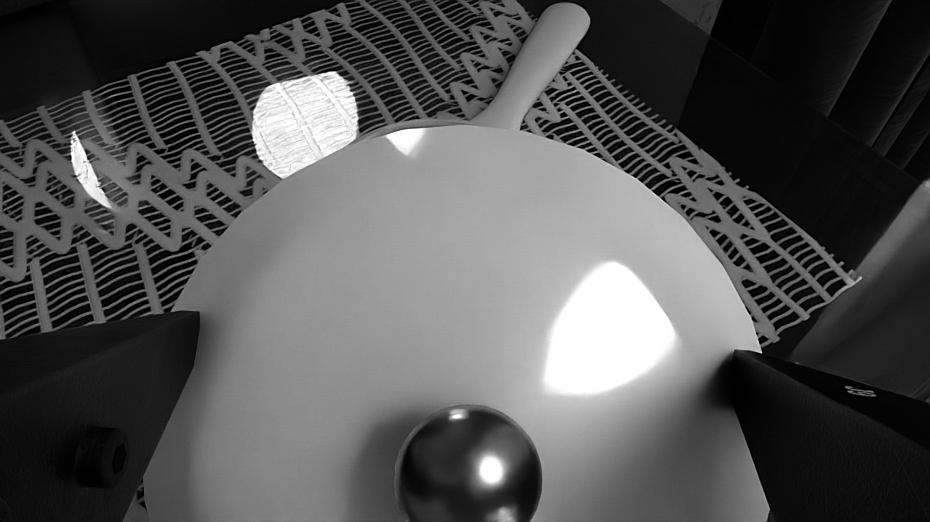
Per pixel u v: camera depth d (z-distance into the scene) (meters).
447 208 0.103
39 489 0.066
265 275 0.103
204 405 0.101
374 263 0.102
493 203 0.104
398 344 0.100
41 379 0.065
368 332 0.100
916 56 0.541
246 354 0.101
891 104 0.579
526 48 0.397
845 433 0.075
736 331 0.109
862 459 0.072
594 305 0.102
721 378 0.104
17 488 0.062
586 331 0.101
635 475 0.100
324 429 0.099
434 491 0.080
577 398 0.100
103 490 0.078
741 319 0.111
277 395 0.100
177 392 0.098
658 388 0.102
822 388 0.084
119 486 0.082
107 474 0.072
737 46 0.467
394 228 0.103
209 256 0.110
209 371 0.102
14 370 0.066
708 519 0.102
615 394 0.101
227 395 0.101
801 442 0.084
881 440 0.069
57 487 0.069
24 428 0.063
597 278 0.103
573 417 0.100
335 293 0.101
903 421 0.071
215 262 0.109
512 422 0.084
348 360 0.100
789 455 0.087
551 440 0.099
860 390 0.083
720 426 0.103
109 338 0.082
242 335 0.101
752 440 0.098
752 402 0.098
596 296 0.102
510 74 0.383
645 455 0.101
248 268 0.105
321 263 0.102
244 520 0.100
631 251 0.104
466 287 0.101
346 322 0.101
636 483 0.100
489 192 0.104
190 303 0.109
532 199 0.104
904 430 0.068
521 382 0.099
